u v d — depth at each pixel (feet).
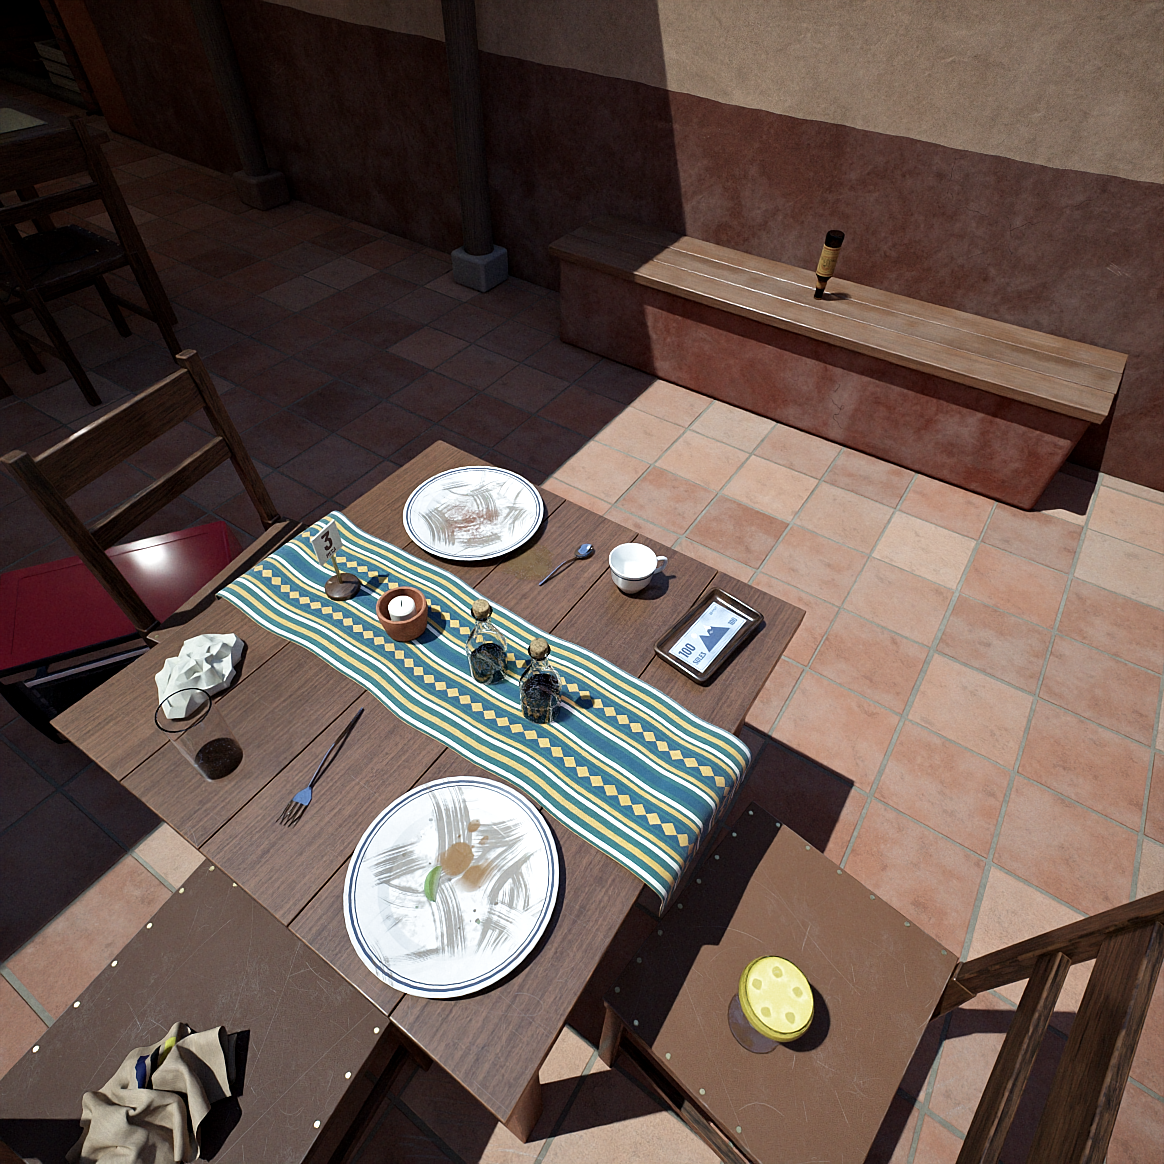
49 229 11.130
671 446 9.118
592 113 9.718
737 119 8.754
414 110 11.310
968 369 7.747
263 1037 3.472
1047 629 7.205
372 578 4.162
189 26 12.970
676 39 8.619
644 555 4.123
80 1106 3.303
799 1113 3.318
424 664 3.758
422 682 3.681
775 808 5.857
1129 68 6.727
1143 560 7.874
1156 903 2.623
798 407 9.153
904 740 6.309
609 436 9.224
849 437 9.009
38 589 5.899
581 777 3.342
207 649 3.634
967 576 7.662
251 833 3.145
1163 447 8.373
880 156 8.161
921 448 8.573
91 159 8.164
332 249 12.713
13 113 9.313
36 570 6.029
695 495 8.470
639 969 3.688
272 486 8.419
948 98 7.538
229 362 10.182
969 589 7.537
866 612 7.293
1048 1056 4.783
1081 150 7.222
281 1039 3.467
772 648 3.881
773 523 8.169
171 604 5.818
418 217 12.603
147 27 13.590
